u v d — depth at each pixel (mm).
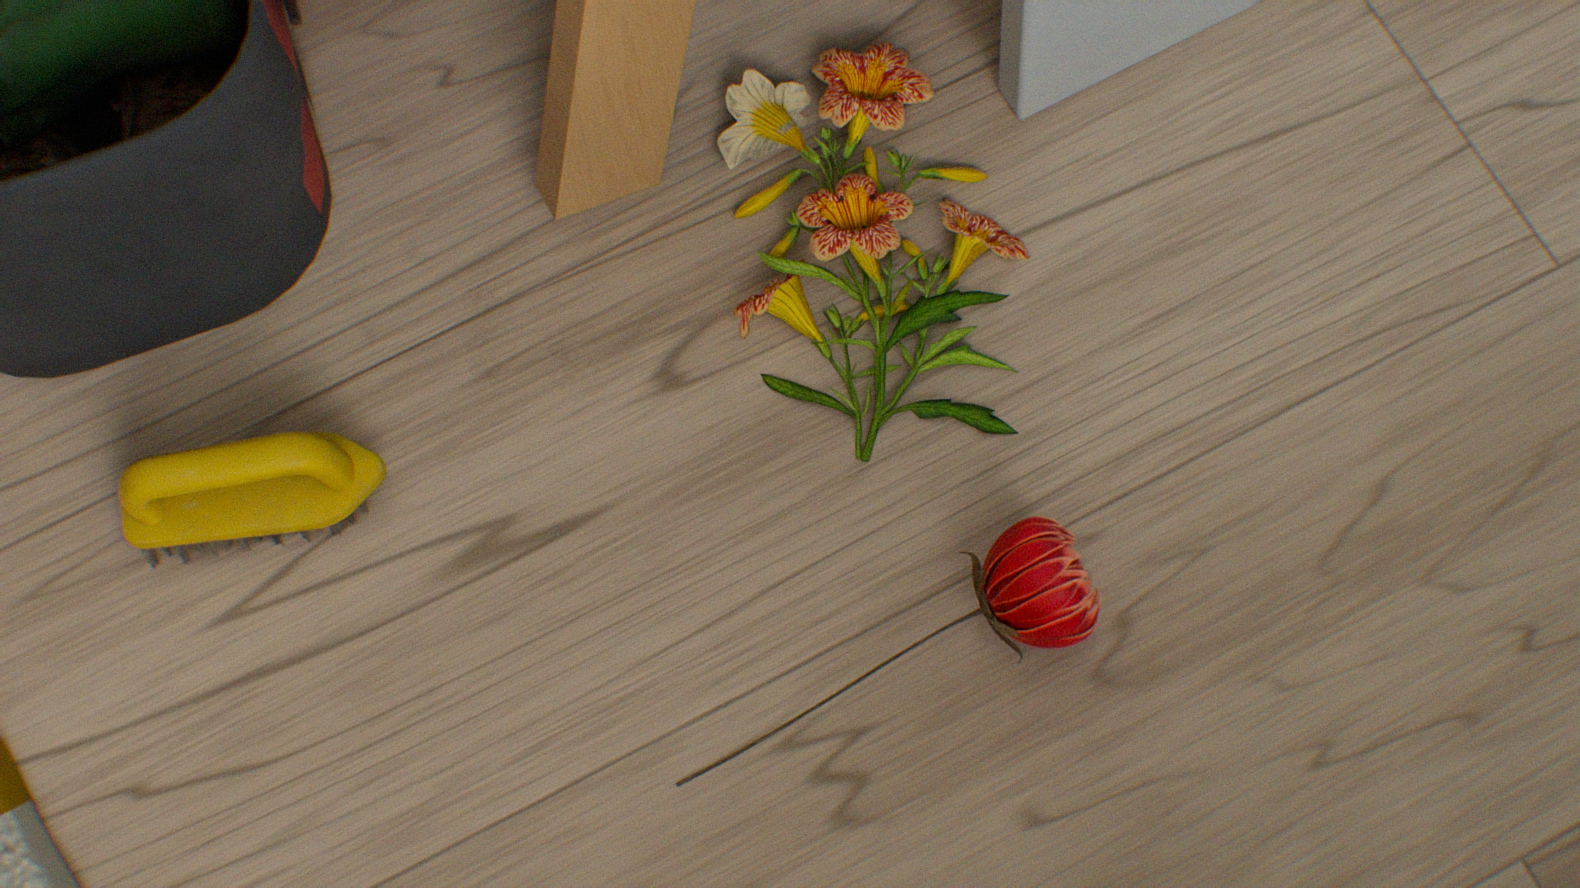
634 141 1294
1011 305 1313
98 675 1259
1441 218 1321
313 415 1307
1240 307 1307
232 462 1226
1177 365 1296
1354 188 1330
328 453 1239
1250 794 1210
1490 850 1195
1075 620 1197
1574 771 1207
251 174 1205
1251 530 1261
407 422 1303
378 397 1309
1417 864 1194
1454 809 1203
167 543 1256
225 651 1261
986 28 1376
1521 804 1202
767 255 1311
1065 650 1242
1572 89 1347
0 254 1181
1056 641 1209
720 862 1209
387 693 1249
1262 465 1274
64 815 1232
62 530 1289
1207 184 1335
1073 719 1228
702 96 1368
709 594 1261
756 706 1238
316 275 1338
